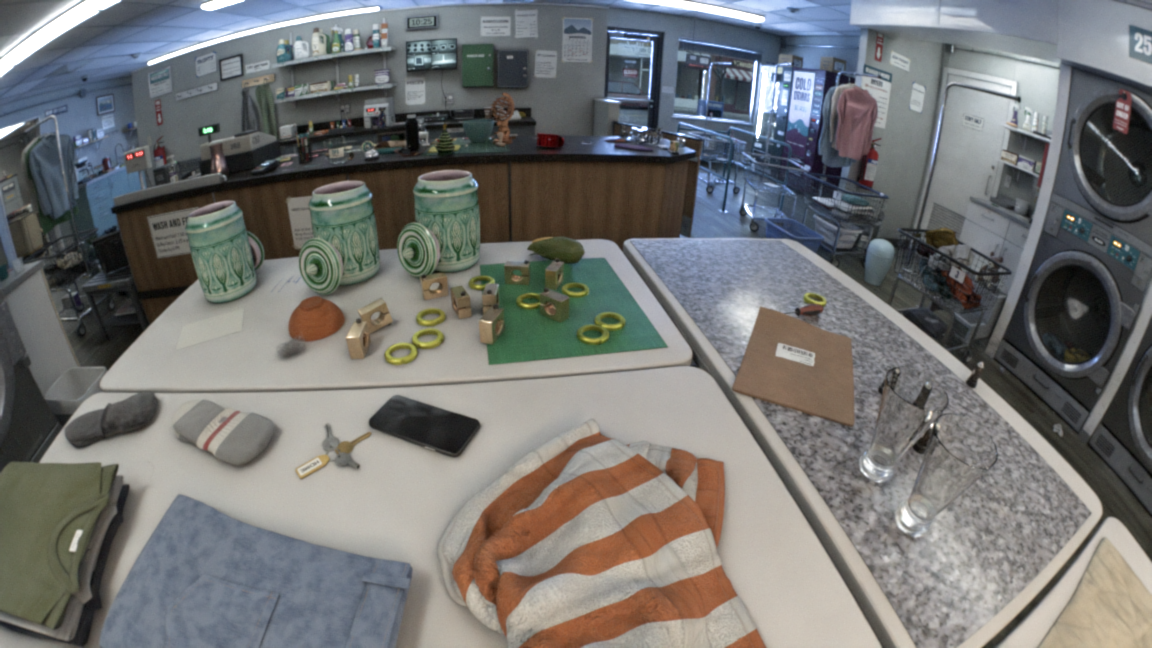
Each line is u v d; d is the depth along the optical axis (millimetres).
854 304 984
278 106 3739
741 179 6508
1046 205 1742
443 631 355
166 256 1965
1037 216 1828
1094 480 1217
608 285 1013
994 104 2725
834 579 395
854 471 532
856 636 330
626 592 366
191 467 475
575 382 709
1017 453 514
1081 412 1516
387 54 3760
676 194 2527
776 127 6188
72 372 1245
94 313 1998
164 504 410
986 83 2746
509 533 427
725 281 1061
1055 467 467
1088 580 266
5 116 1933
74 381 1258
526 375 723
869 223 3419
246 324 814
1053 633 234
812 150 5450
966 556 379
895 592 363
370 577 366
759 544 448
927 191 2248
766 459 565
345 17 3476
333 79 3755
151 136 3435
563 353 774
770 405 662
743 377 719
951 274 1939
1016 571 334
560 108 4350
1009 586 320
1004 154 2640
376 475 520
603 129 4110
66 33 1471
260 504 450
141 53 3282
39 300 1081
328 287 913
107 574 291
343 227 911
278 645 284
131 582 274
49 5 934
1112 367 1309
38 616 159
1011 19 1533
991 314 2247
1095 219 1380
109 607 258
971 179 3210
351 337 713
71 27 1432
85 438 443
